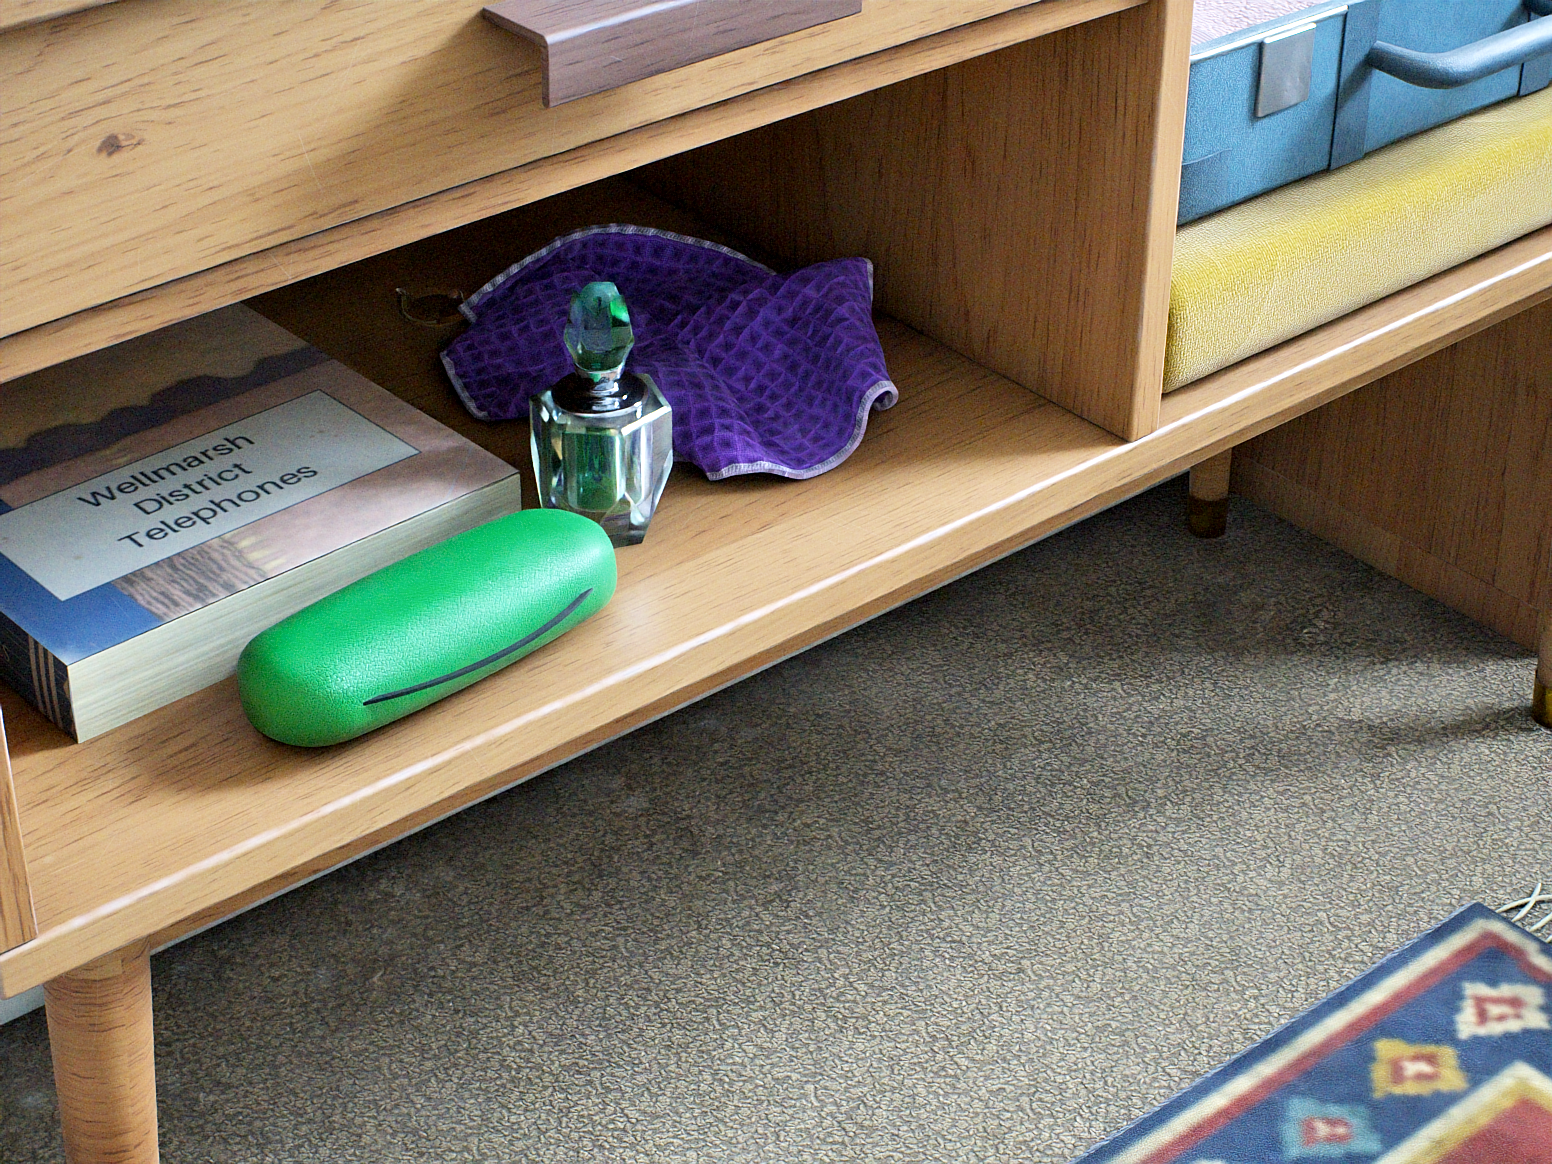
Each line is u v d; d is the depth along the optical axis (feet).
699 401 3.929
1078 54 3.823
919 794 5.372
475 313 4.265
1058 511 3.968
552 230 4.574
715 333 4.147
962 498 3.887
